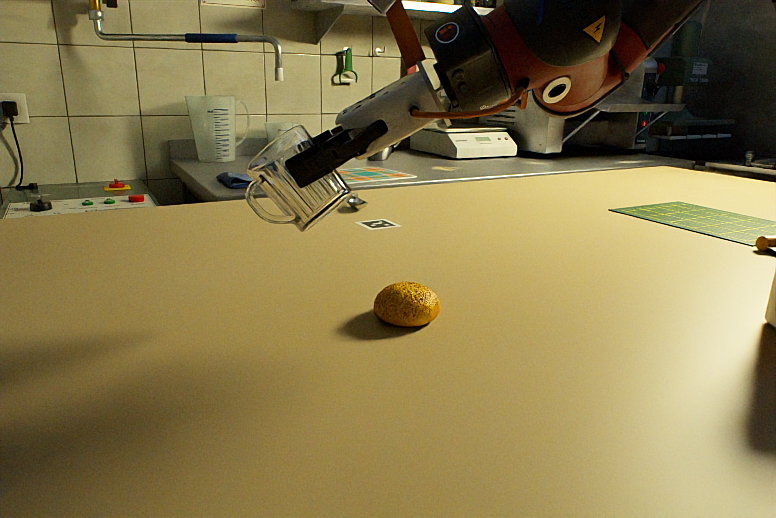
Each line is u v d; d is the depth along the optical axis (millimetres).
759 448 422
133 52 1786
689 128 2452
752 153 1955
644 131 2227
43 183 1768
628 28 667
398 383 502
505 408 467
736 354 569
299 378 507
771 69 2467
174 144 1886
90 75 1749
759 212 1213
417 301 610
